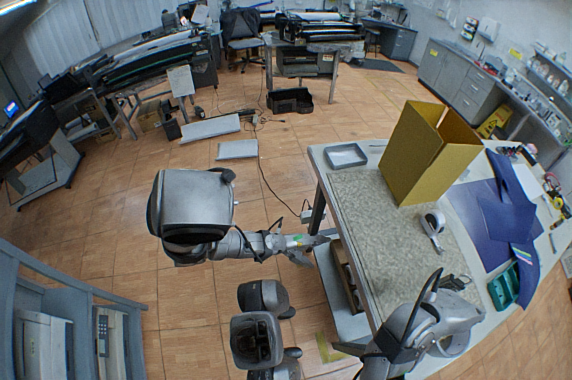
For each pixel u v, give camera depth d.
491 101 1.834
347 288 0.952
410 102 0.425
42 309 0.536
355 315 0.936
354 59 2.975
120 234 1.332
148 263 1.238
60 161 1.540
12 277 0.265
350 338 0.880
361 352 0.605
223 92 2.355
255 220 1.433
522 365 0.815
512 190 0.621
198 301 1.143
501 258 0.473
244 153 1.761
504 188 0.625
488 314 0.392
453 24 2.028
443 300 0.237
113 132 1.879
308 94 2.134
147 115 1.811
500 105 1.896
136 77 1.275
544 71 0.992
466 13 1.690
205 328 1.066
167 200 0.152
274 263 1.286
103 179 1.613
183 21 1.884
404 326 0.195
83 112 2.283
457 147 0.352
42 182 1.513
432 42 2.212
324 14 1.523
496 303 0.395
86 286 0.628
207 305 1.135
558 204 0.627
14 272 0.278
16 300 0.397
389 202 0.556
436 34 2.508
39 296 0.558
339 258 1.078
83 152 1.761
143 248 1.289
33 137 0.945
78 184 1.586
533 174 0.721
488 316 0.390
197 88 2.323
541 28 0.709
